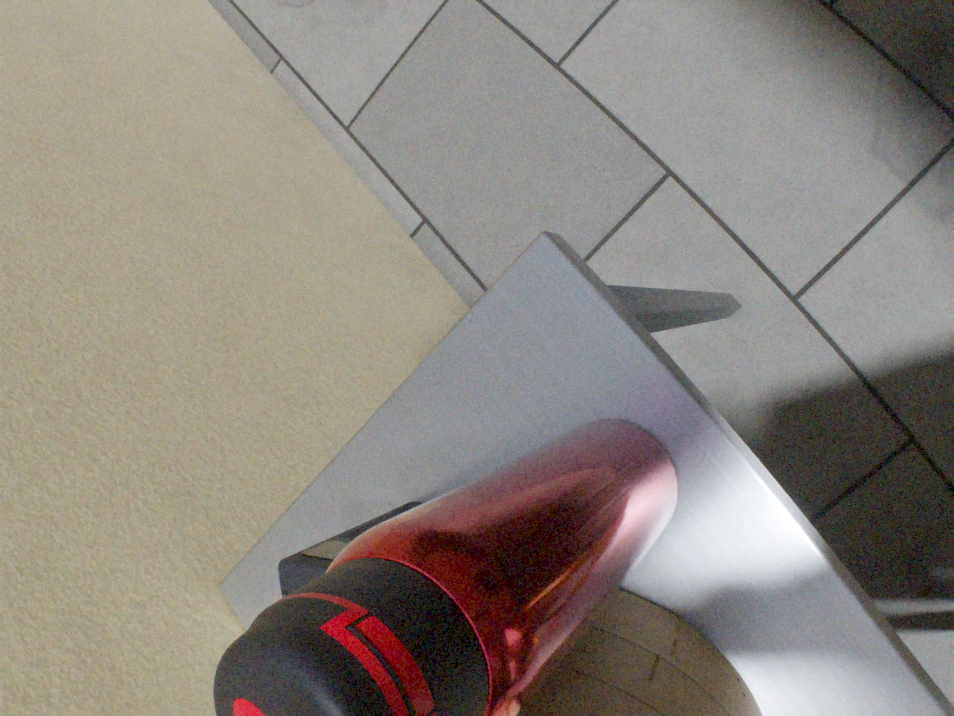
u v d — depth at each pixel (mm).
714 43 1056
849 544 1006
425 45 1336
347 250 1149
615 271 1180
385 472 435
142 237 790
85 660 413
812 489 1035
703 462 335
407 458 425
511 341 384
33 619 406
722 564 332
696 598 340
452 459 409
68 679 395
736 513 328
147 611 474
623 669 264
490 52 1265
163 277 767
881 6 911
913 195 922
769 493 319
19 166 712
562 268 366
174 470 590
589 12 1160
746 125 1045
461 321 399
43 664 390
